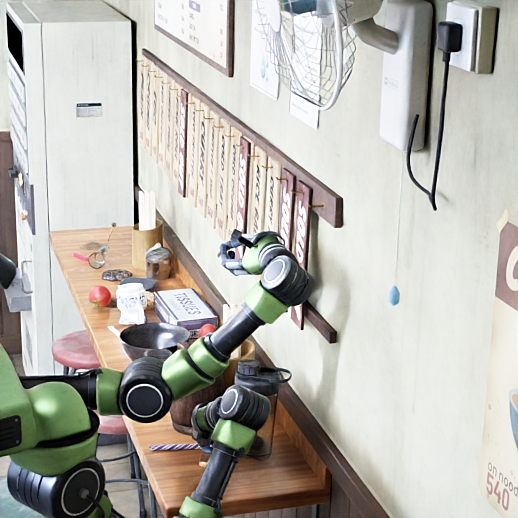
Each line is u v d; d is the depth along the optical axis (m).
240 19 2.842
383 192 2.055
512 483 1.665
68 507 1.889
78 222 4.248
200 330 3.109
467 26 1.626
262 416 2.262
